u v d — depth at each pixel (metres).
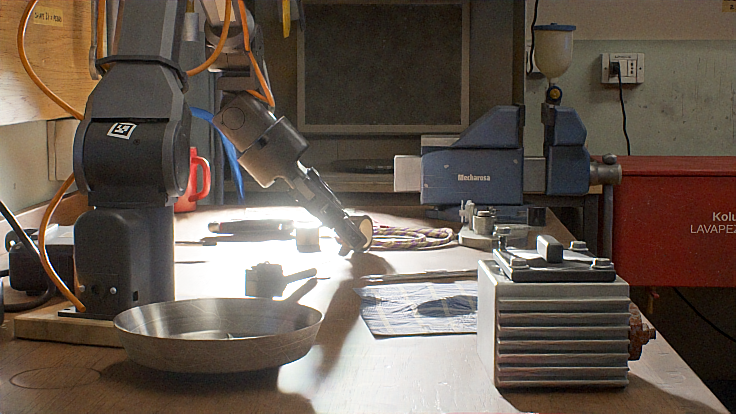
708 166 2.978
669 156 3.328
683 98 3.416
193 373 0.830
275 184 2.894
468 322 1.027
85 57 1.711
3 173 1.466
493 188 1.725
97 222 0.945
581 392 0.807
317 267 1.320
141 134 0.966
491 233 1.496
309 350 0.860
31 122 1.569
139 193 0.972
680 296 3.358
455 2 3.227
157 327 0.907
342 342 0.955
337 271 1.294
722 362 3.494
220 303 0.934
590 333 0.811
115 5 1.878
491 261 0.898
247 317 0.930
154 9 1.017
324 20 3.250
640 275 2.911
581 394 0.802
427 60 3.248
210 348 0.794
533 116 3.442
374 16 3.242
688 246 2.897
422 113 3.265
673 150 3.433
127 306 0.946
